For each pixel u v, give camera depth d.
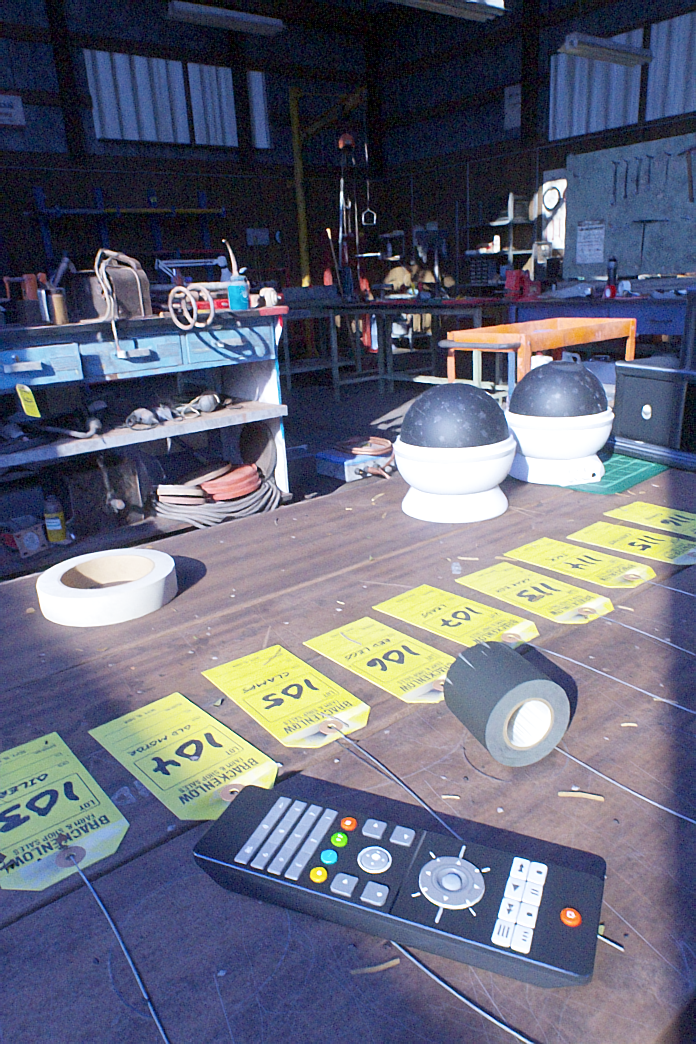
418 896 0.296
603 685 0.466
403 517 0.806
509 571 0.645
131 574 0.674
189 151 9.377
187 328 2.831
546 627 0.544
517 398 0.888
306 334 10.628
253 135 9.869
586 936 0.276
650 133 7.790
